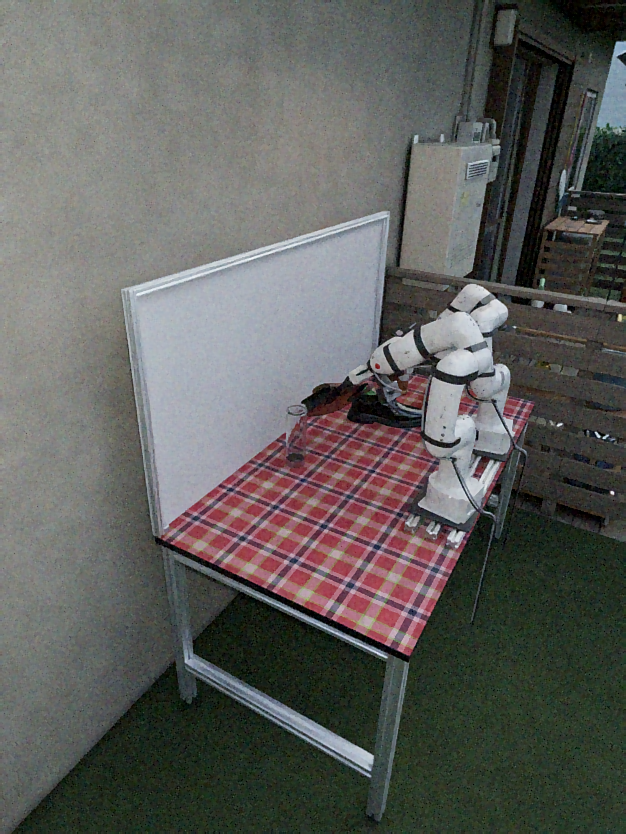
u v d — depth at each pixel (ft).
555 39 14.552
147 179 4.329
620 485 8.267
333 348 7.193
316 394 5.880
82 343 4.207
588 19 15.584
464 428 4.743
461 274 9.587
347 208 7.234
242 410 5.686
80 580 4.843
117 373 4.586
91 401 4.428
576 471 8.526
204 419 5.159
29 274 3.696
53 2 3.371
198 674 5.634
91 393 4.407
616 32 22.863
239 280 5.077
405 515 5.305
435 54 8.334
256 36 4.953
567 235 19.129
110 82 3.838
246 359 5.509
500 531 8.378
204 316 4.777
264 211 5.724
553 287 18.165
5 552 4.105
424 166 8.309
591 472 8.413
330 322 6.923
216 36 4.552
